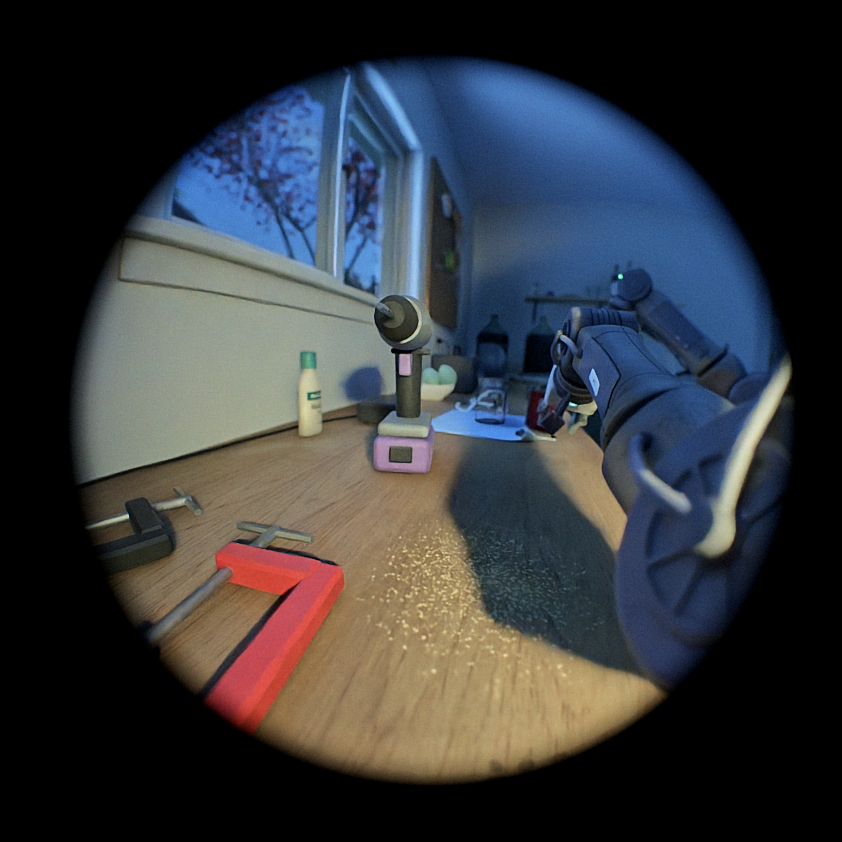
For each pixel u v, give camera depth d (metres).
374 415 0.669
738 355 2.396
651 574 0.095
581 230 2.568
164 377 0.414
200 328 0.463
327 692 0.133
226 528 0.263
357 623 0.177
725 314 2.370
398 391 0.433
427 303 1.582
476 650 0.163
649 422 0.150
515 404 1.074
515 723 0.122
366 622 0.179
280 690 0.131
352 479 0.388
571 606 0.195
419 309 0.335
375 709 0.127
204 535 0.249
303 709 0.123
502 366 2.031
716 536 0.072
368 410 0.669
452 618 0.185
